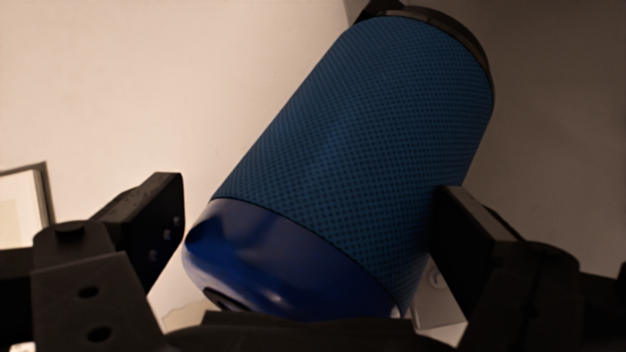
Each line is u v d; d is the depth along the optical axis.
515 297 0.056
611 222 0.253
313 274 0.098
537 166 0.259
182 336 0.053
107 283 0.053
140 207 0.091
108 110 0.285
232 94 0.284
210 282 0.108
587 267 0.250
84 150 0.282
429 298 0.251
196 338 0.053
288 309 0.096
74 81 0.288
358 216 0.106
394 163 0.115
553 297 0.056
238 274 0.099
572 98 0.263
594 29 0.268
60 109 0.286
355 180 0.110
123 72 0.288
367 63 0.133
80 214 0.277
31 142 0.284
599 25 0.269
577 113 0.262
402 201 0.113
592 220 0.254
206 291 0.118
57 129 0.284
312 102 0.129
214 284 0.107
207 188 0.276
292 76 0.284
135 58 0.289
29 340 0.074
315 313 0.096
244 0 0.292
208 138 0.281
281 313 0.097
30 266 0.074
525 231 0.254
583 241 0.252
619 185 0.256
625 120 0.261
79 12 0.294
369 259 0.104
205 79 0.286
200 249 0.108
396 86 0.127
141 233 0.091
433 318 0.249
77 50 0.291
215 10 0.292
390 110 0.122
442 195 0.115
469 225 0.095
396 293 0.109
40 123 0.285
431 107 0.127
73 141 0.283
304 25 0.289
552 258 0.076
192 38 0.290
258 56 0.287
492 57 0.268
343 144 0.115
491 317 0.051
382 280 0.105
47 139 0.284
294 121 0.126
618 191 0.255
